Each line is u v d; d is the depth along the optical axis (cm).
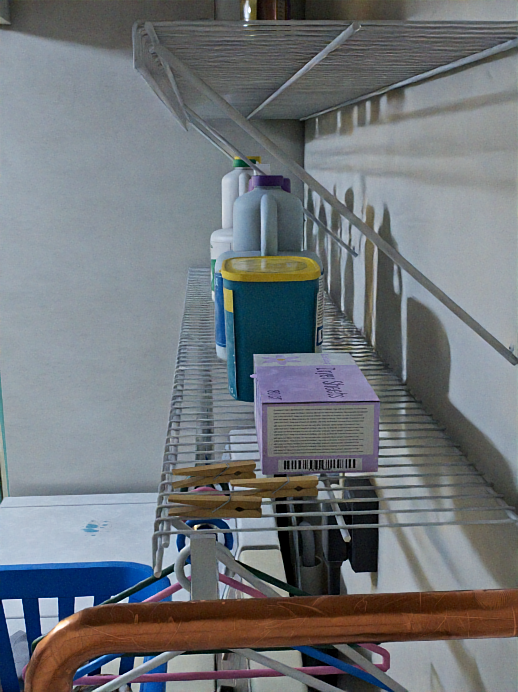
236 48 71.9
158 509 69.9
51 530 205.0
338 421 75.3
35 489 230.2
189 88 113.7
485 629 38.7
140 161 212.9
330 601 38.9
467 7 80.7
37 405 225.1
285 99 136.9
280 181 119.4
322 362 88.6
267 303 94.7
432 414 93.7
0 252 215.7
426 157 96.7
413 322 104.4
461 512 85.9
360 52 75.1
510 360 68.3
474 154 79.5
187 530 65.1
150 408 227.2
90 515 213.4
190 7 205.7
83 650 37.7
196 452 82.3
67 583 133.5
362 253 137.6
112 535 202.1
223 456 222.0
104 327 221.6
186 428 89.7
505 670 73.9
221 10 158.4
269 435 75.3
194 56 76.7
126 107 209.8
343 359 89.9
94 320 221.0
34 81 207.2
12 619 165.7
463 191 83.1
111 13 204.9
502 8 71.3
